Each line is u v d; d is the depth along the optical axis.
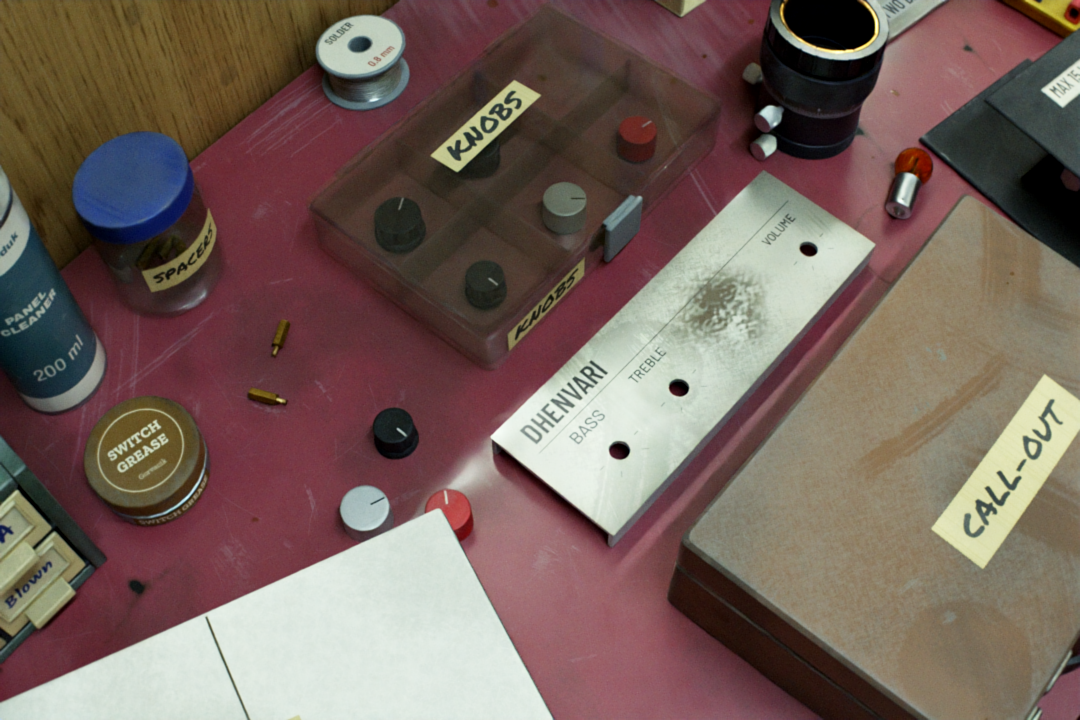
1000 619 0.449
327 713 0.408
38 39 0.525
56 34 0.533
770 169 0.665
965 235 0.548
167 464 0.542
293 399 0.589
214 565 0.542
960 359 0.512
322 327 0.611
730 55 0.712
